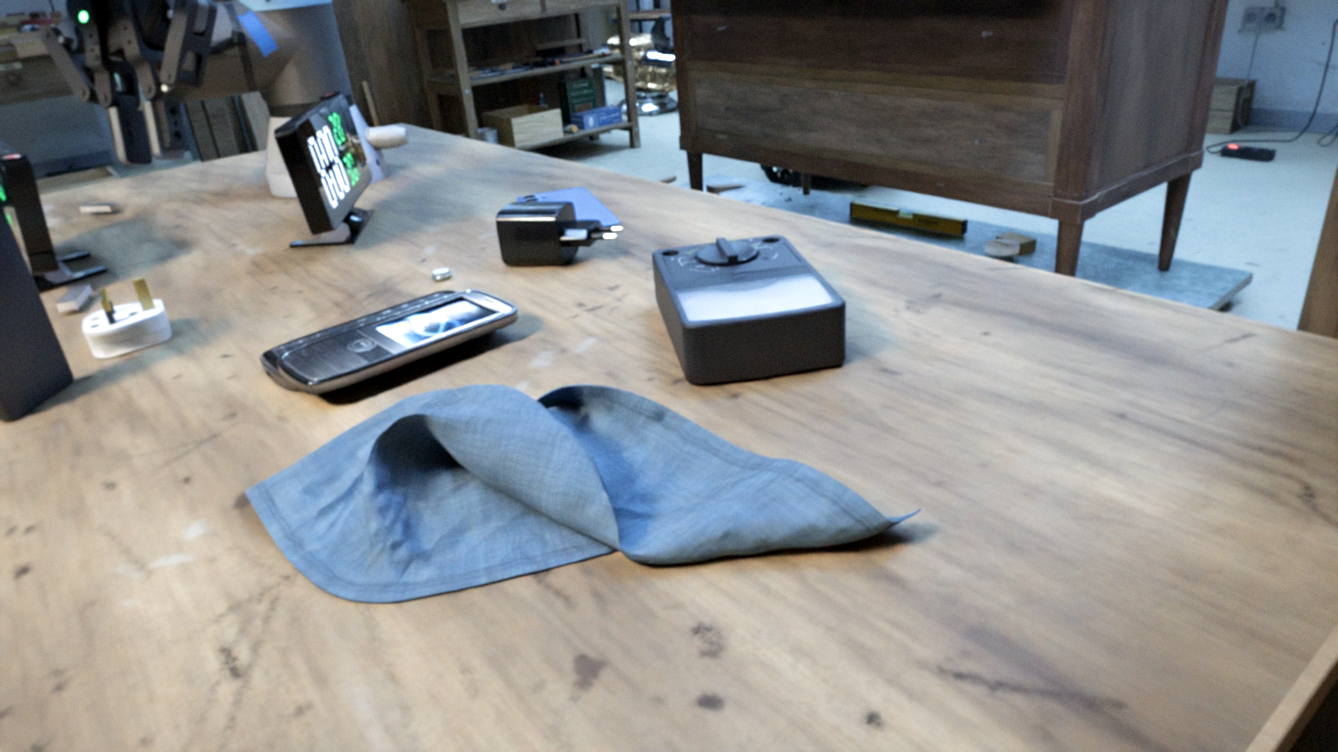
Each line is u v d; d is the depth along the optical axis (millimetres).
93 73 602
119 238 833
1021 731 245
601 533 327
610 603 308
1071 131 1719
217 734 268
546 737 257
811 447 391
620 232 711
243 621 315
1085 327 479
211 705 279
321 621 312
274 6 856
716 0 2384
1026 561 310
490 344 525
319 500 374
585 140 4669
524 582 323
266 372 504
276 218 850
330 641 302
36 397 496
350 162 791
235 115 3632
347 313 594
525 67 3921
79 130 5207
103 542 368
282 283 665
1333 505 323
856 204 2762
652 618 300
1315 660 258
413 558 333
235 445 437
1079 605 288
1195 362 432
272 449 430
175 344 569
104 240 831
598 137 4652
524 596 315
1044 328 482
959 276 562
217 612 321
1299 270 2289
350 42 3829
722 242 531
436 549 340
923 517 338
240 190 982
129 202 976
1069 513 332
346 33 3807
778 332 442
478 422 350
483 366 498
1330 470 342
